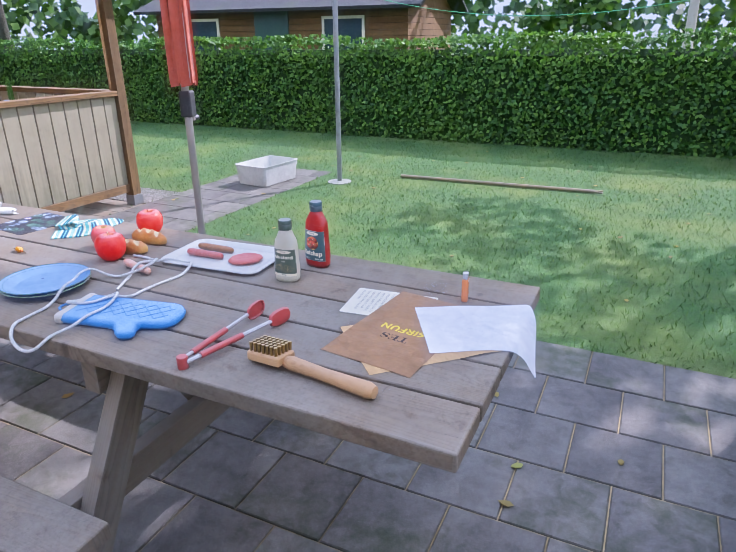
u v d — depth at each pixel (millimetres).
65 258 1787
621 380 2492
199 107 9904
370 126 8708
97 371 1312
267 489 1910
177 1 2772
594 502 1845
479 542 1703
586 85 7263
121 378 1329
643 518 1783
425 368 1172
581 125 7510
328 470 1991
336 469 1995
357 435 1006
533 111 7702
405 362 1190
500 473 1971
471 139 8176
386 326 1338
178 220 4765
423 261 3806
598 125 7368
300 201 5249
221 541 1714
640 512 1806
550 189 5574
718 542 1699
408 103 8315
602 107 7270
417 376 1145
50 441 2151
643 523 1765
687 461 2019
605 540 1713
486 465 2009
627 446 2094
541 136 7764
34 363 2676
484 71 7697
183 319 1389
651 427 2195
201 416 1672
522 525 1761
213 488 1917
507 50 7652
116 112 4929
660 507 1824
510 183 5710
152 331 1334
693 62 6777
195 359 1189
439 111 8110
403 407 1050
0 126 4075
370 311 1414
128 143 5045
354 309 1425
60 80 11055
